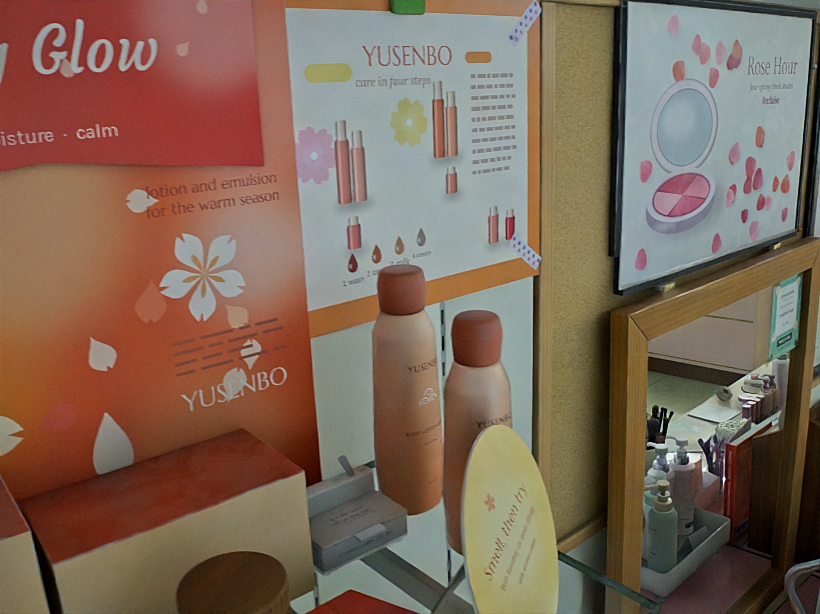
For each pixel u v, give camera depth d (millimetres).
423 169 624
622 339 813
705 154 904
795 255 1072
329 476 630
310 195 558
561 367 815
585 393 855
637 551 898
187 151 455
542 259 748
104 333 449
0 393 418
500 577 418
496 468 443
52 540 394
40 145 402
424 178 627
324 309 586
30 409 430
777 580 1247
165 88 438
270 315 519
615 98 779
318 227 568
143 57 427
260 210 498
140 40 423
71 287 432
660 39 799
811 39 1037
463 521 406
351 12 550
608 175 804
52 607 411
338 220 579
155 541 407
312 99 543
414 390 537
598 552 964
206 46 448
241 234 493
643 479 878
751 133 970
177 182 459
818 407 1335
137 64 425
